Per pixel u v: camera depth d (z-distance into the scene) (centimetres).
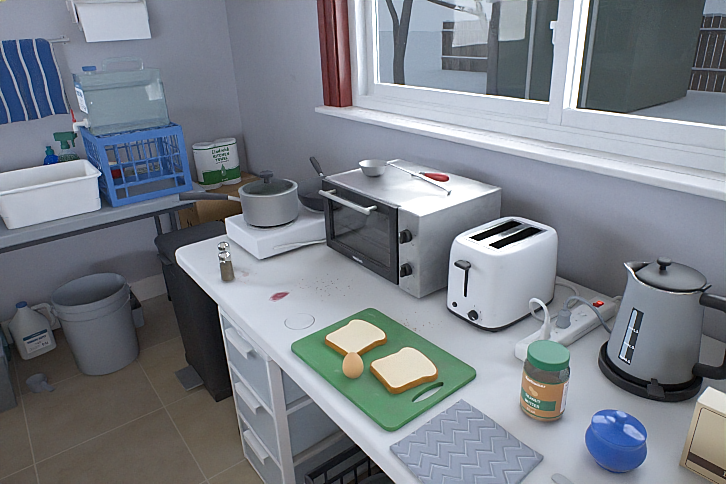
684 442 85.5
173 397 211.8
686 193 111.9
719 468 76.7
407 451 85.1
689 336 91.1
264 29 241.2
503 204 154.0
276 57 239.3
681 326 90.2
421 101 183.9
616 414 79.2
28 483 174.8
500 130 154.2
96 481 174.4
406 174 149.7
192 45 263.4
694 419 77.4
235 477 173.5
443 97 175.4
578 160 123.7
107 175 201.9
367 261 142.3
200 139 280.4
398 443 86.7
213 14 265.0
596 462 82.3
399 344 112.1
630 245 125.4
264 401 145.9
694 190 104.0
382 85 199.3
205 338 195.4
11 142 229.7
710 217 109.4
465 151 160.4
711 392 77.8
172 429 195.2
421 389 98.5
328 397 99.2
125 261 275.8
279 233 155.6
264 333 120.1
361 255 144.7
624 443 77.0
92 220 199.8
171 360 234.9
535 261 115.8
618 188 123.9
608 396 96.2
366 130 198.7
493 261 109.9
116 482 173.7
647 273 93.3
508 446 85.2
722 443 75.2
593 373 102.3
